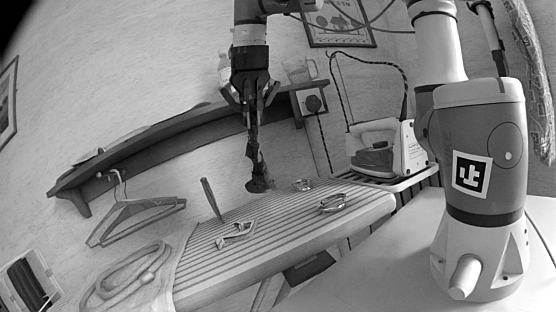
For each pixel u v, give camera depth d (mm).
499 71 378
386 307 198
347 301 222
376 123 471
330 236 305
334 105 863
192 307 223
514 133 110
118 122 468
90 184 434
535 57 215
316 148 865
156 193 596
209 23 536
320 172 880
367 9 827
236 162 724
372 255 292
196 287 234
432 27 185
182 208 606
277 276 891
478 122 121
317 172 886
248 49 280
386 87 978
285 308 234
